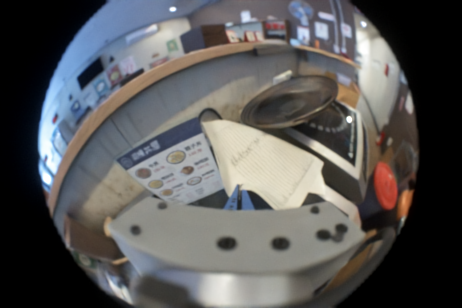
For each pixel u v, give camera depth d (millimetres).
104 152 196
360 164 173
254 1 1108
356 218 112
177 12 1693
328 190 169
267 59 483
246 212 60
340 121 278
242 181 189
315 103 229
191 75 295
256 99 390
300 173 192
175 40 2676
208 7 1698
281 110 303
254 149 211
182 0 1060
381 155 829
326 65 584
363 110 1637
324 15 568
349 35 516
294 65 730
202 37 316
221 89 397
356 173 165
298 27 1156
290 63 669
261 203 187
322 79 236
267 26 1426
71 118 1145
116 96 153
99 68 1346
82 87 1130
